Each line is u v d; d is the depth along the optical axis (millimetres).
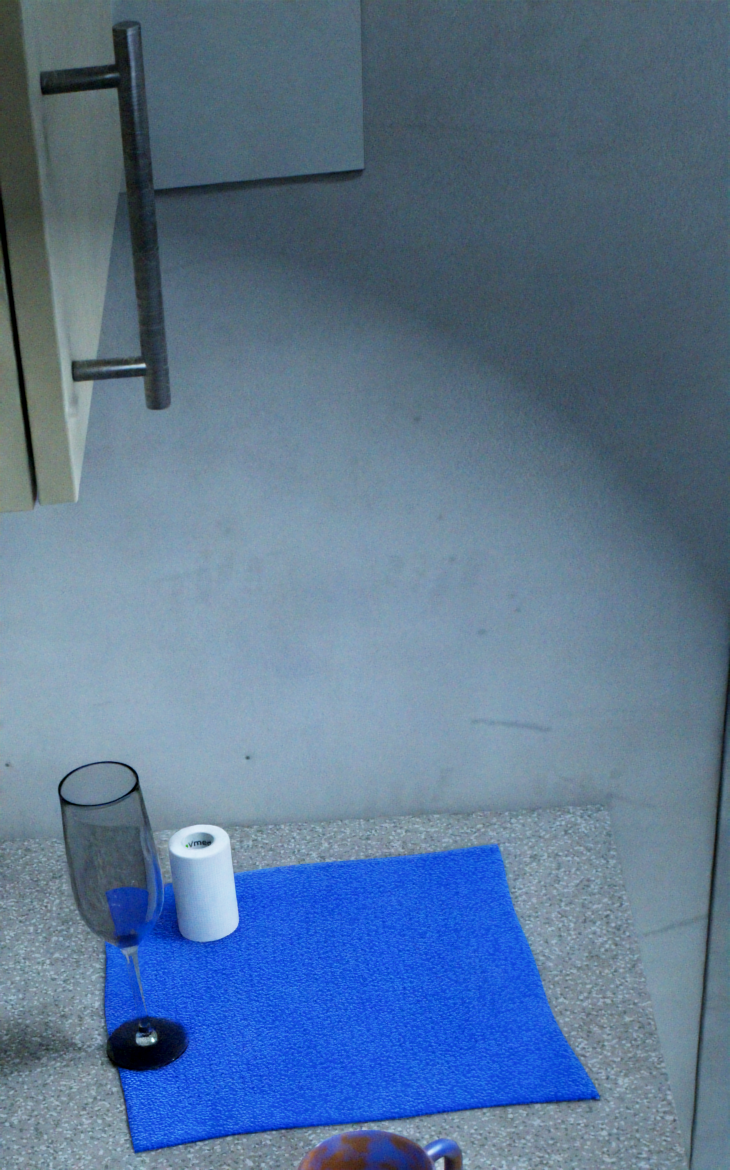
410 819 1759
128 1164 1484
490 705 1714
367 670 1703
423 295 1524
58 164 1029
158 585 1672
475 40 1422
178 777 1774
